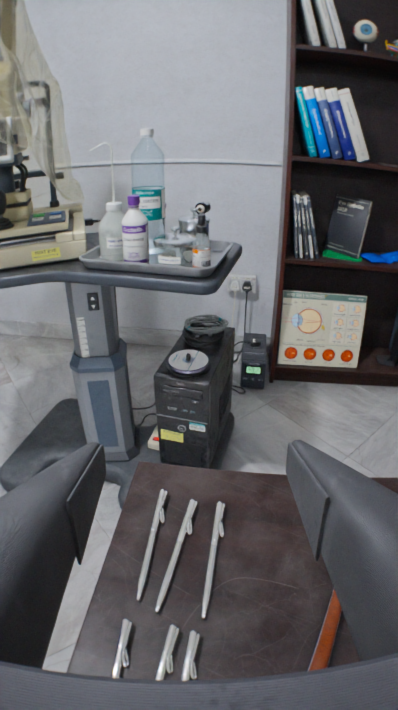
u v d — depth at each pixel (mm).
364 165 1414
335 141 1395
